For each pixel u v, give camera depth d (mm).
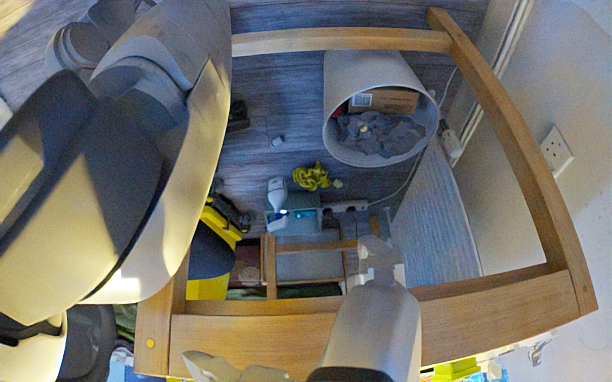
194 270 758
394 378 98
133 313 1547
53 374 123
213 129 185
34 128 80
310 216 1532
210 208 1241
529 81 555
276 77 855
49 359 122
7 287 88
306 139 1095
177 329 296
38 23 568
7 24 531
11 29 549
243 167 1220
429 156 925
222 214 1351
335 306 346
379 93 608
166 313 304
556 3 396
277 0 648
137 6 496
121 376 2318
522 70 572
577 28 362
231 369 141
